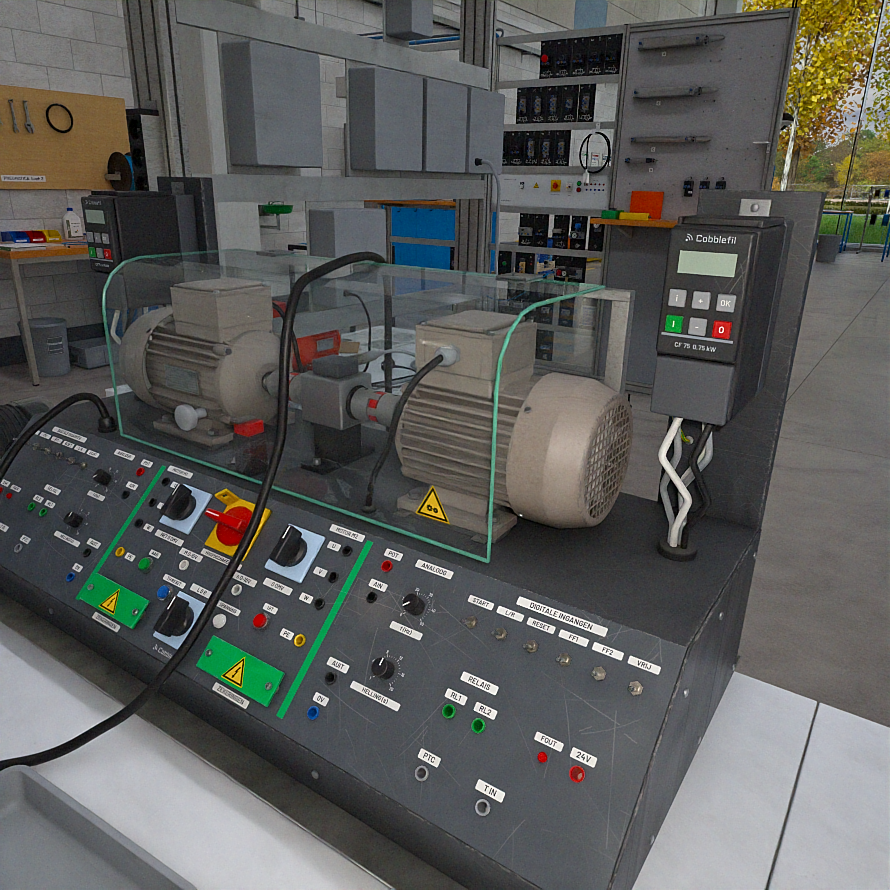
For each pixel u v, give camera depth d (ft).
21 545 3.090
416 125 6.563
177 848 2.081
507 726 1.943
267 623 2.395
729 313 1.922
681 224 1.976
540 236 14.771
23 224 16.487
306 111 5.455
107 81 17.376
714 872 2.043
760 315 2.071
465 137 7.236
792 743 2.524
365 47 6.185
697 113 12.452
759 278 1.949
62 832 2.098
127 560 2.810
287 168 5.786
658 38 12.310
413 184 7.123
